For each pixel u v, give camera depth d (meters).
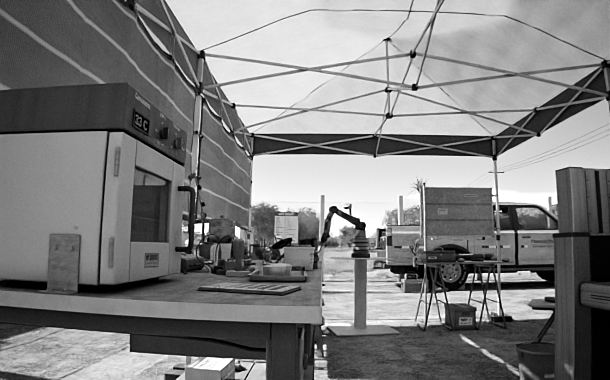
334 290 8.264
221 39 2.858
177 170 0.986
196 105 2.826
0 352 2.831
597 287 1.225
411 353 3.323
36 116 0.710
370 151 5.058
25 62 1.062
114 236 0.679
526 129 4.182
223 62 3.191
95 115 0.706
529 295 6.962
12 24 1.000
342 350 3.453
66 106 0.710
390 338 3.905
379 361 3.101
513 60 3.356
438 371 2.802
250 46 3.101
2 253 0.679
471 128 4.934
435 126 4.932
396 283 9.826
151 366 2.814
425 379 2.635
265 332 0.658
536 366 2.213
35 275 0.672
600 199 1.359
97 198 0.686
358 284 4.381
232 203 3.894
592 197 1.360
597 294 1.218
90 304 0.628
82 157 0.696
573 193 1.354
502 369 2.776
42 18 1.114
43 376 2.406
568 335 1.310
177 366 2.657
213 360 1.943
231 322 0.662
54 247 0.669
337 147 5.081
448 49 3.712
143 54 1.867
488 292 7.622
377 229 9.908
